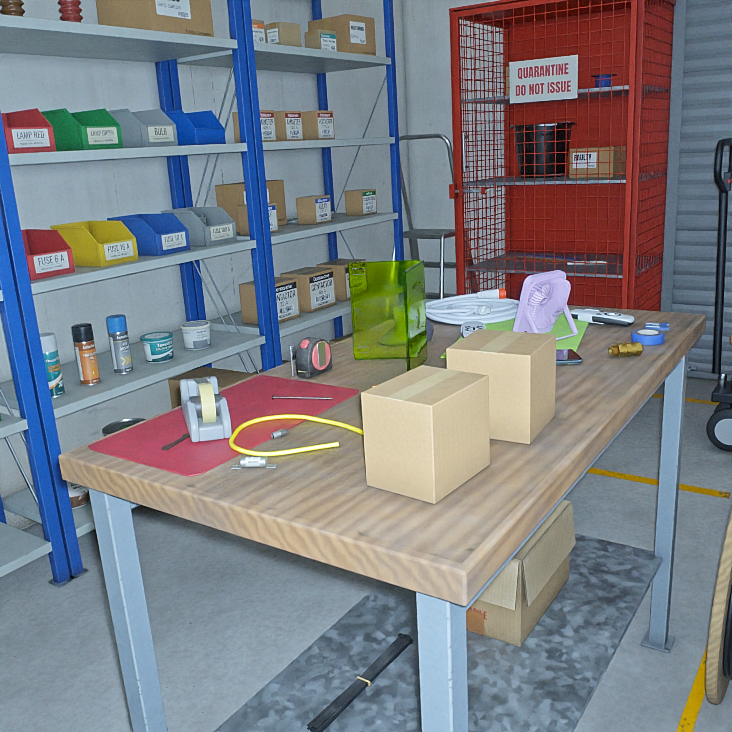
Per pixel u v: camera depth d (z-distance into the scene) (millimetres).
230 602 2187
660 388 3795
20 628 2112
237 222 3220
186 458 1030
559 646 1522
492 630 1552
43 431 2232
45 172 2619
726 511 2536
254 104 2806
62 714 1769
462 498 874
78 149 2312
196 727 1708
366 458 909
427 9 4290
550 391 1079
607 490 2741
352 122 4087
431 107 4438
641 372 1293
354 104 4084
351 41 3383
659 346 1443
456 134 3660
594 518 2546
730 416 2953
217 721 1723
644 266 3655
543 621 1605
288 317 3251
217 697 1801
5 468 2617
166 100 2977
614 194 3972
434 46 4326
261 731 1341
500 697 1391
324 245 4002
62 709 1785
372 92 4212
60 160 2169
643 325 1607
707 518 2498
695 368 3892
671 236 3805
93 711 1774
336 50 3338
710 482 2752
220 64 3140
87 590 2287
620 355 1381
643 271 3994
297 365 1371
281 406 1220
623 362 1355
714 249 3729
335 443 1044
